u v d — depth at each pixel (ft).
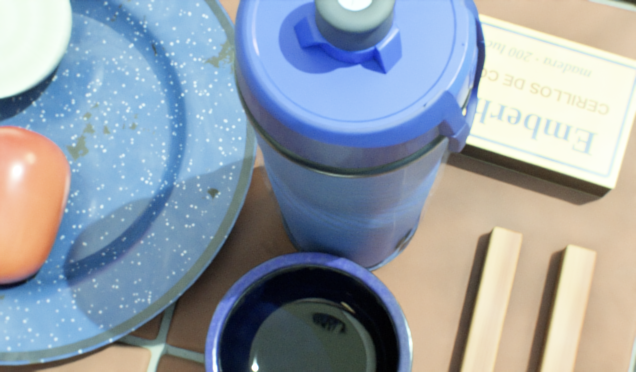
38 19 1.642
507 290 1.635
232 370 1.587
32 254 1.576
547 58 1.679
